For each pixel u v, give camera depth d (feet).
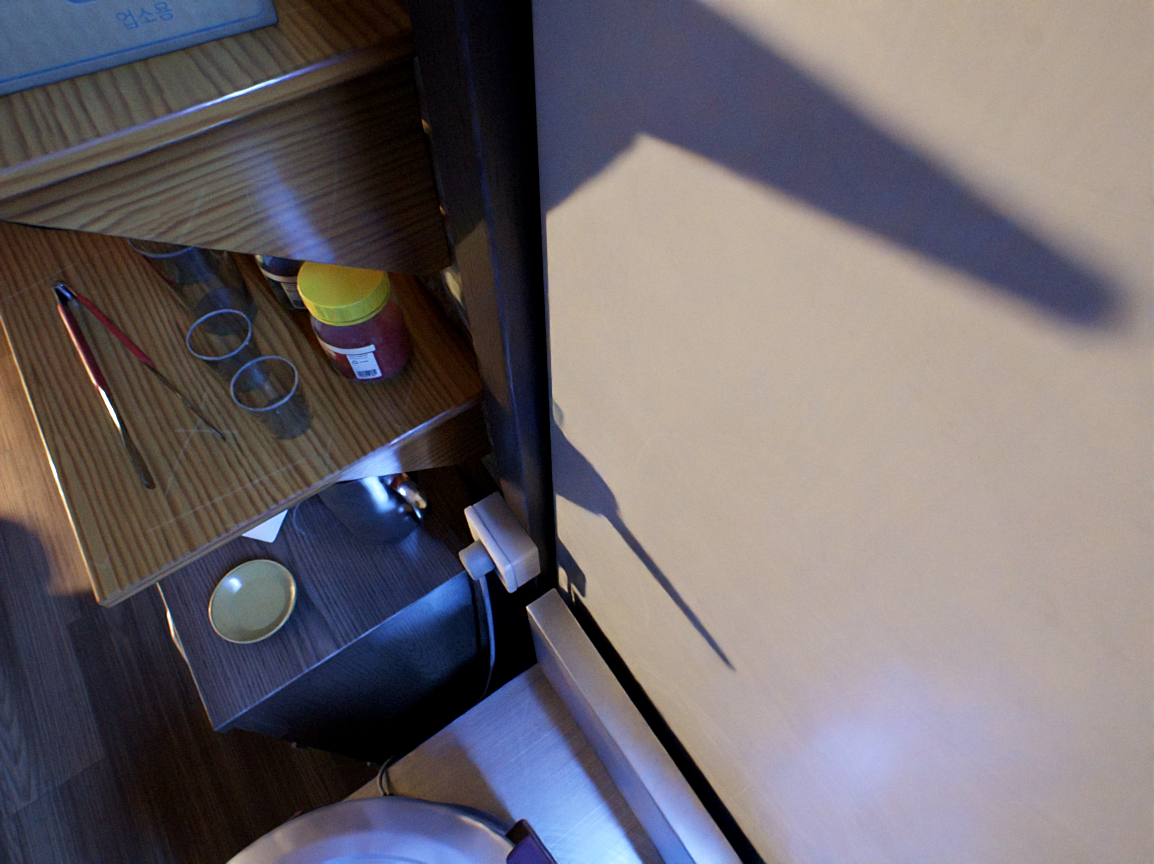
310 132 1.184
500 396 1.605
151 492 1.666
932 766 0.902
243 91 0.913
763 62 0.553
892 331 0.580
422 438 2.138
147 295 1.987
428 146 1.369
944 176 0.470
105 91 0.897
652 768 2.222
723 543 1.120
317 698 2.860
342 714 3.228
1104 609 0.540
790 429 0.787
